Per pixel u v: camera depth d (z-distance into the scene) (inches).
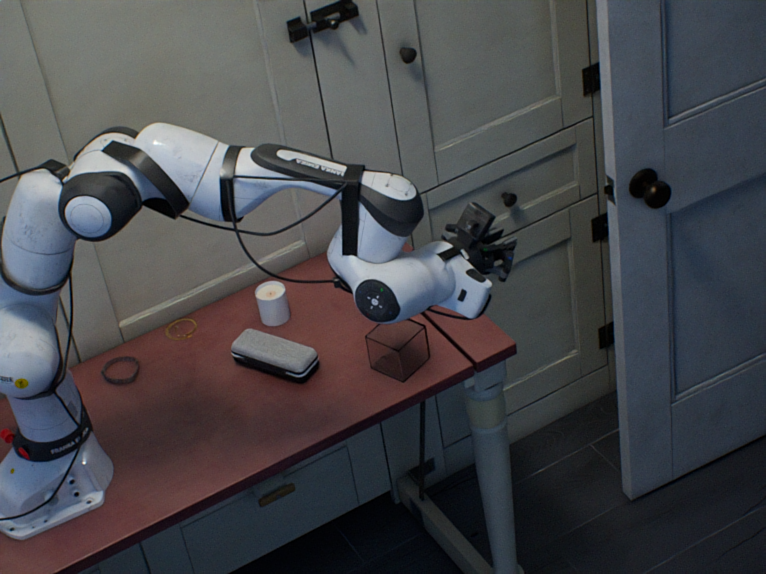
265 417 112.54
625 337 130.04
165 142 92.27
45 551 105.41
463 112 126.83
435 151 127.13
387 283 91.50
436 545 141.31
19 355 97.77
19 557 105.30
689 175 123.66
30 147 108.73
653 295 128.94
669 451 140.50
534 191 135.11
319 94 118.60
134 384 117.05
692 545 137.51
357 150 123.03
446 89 124.79
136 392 116.35
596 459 146.75
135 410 114.87
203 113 114.67
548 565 137.91
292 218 123.53
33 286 97.65
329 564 141.24
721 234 129.57
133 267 118.34
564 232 139.01
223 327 120.73
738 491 141.52
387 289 91.54
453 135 127.50
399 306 91.82
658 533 139.03
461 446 146.28
